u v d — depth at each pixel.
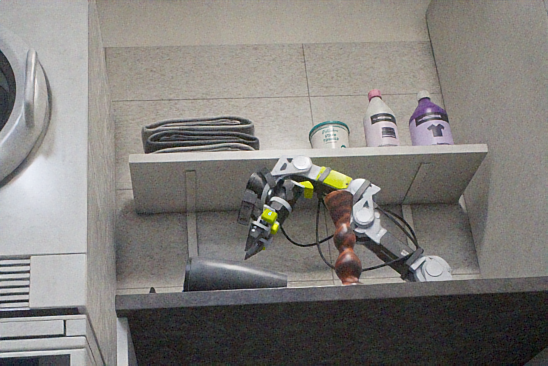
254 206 1.711
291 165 1.726
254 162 1.824
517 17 1.714
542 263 1.650
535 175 1.663
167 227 2.004
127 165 2.072
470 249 2.025
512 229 1.790
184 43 2.253
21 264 1.323
